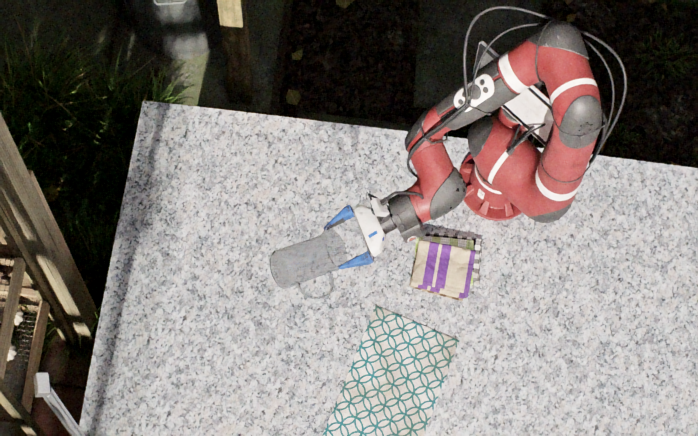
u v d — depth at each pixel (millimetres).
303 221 3110
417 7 4224
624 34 4198
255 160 3179
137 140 3197
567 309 3024
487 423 2900
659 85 4114
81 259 3766
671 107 4077
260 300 3020
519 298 3034
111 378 2928
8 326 2905
